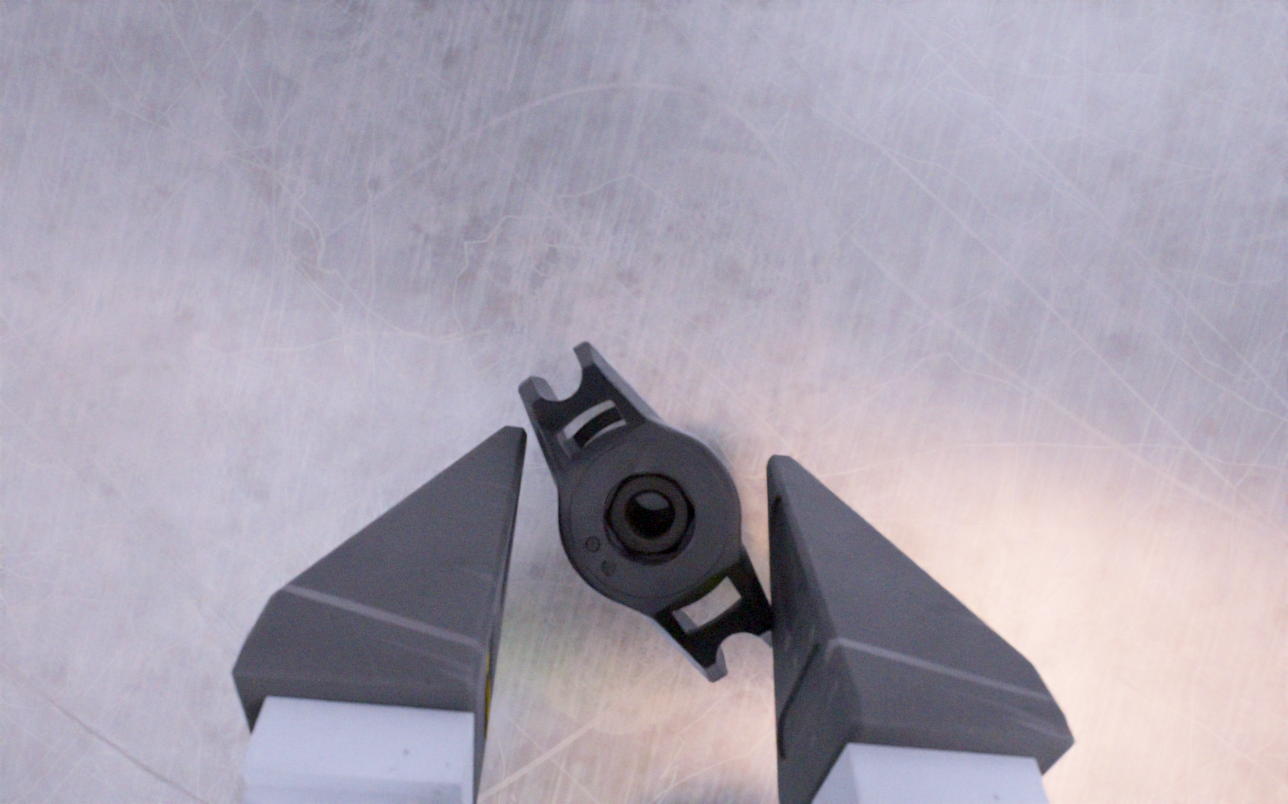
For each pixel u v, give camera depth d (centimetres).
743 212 17.1
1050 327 16.9
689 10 17.0
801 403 17.1
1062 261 16.8
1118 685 17.0
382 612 10.0
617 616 17.4
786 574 13.2
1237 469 16.8
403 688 9.1
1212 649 16.9
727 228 17.1
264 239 17.5
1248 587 16.8
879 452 17.1
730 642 17.3
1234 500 16.8
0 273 17.8
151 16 17.5
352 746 8.9
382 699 9.3
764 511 17.2
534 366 17.4
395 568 10.7
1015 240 16.8
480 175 17.3
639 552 13.6
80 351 17.8
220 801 17.9
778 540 13.9
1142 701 17.0
